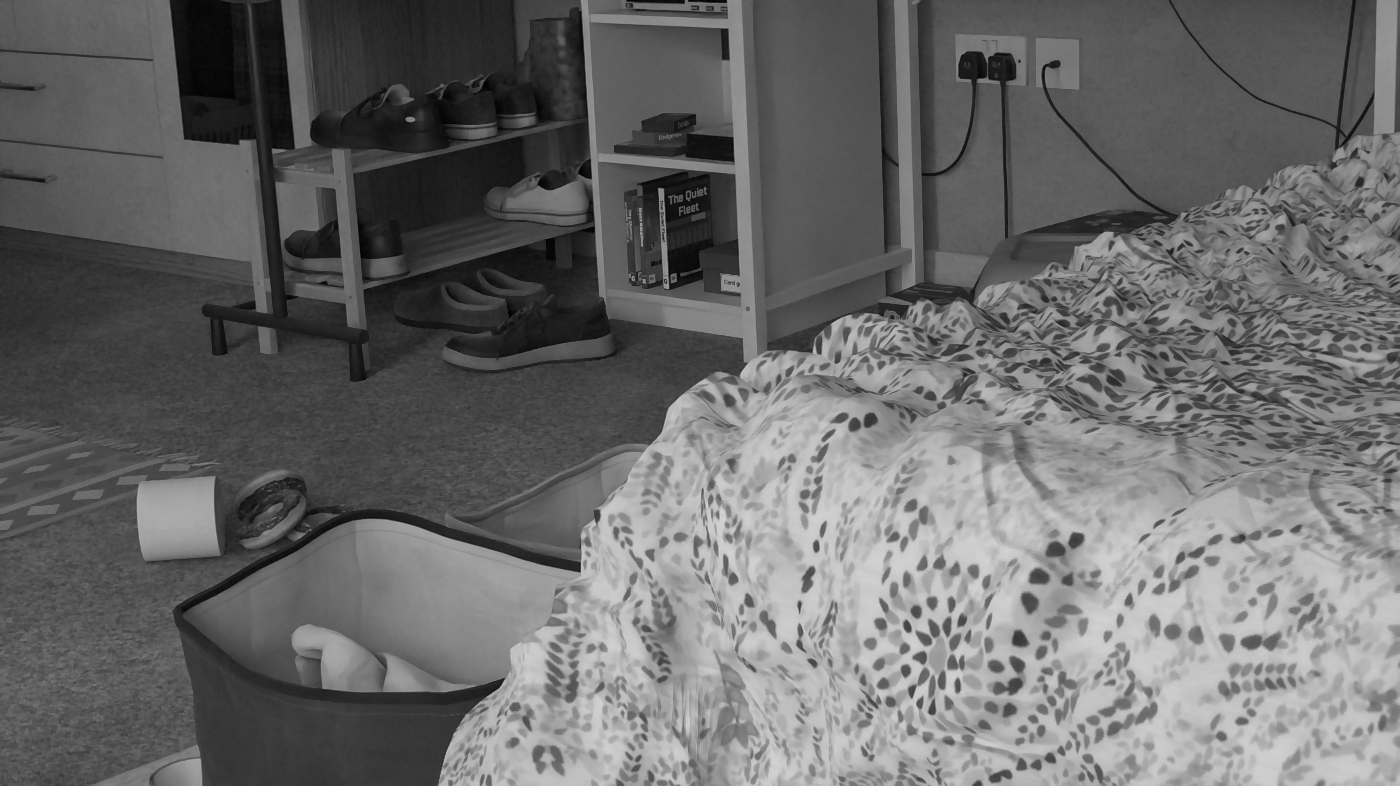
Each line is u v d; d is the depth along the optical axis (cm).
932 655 125.2
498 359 397.1
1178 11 388.7
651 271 426.4
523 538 221.2
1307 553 114.7
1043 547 121.2
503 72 482.9
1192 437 131.2
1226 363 146.6
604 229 426.5
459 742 144.9
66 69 489.4
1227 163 389.5
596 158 422.6
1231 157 388.8
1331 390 140.8
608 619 139.4
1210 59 382.1
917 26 414.7
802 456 134.3
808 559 131.5
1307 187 195.0
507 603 198.6
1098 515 122.1
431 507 327.5
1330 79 374.4
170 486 307.5
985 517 125.2
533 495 220.4
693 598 137.4
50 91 494.8
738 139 382.5
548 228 443.2
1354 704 110.4
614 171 426.5
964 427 134.5
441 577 203.6
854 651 127.6
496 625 200.6
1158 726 116.6
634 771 137.2
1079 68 401.7
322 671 188.1
